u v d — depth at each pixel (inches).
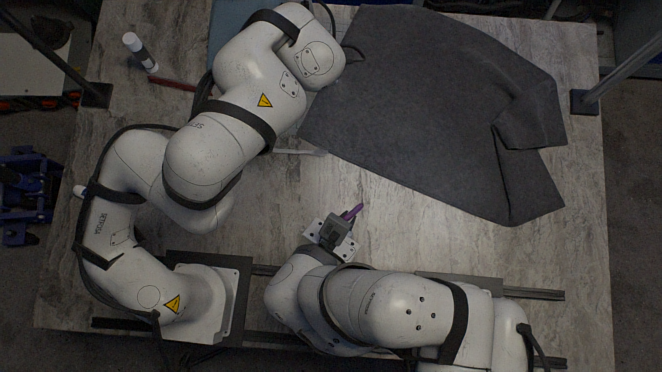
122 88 42.10
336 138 40.75
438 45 42.89
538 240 38.90
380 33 43.18
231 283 36.80
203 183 19.63
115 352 62.97
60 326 37.21
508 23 43.72
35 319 37.34
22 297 64.66
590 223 39.24
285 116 22.19
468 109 41.40
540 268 38.35
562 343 36.96
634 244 66.52
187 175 19.38
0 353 62.91
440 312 18.31
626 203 67.94
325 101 40.96
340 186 39.97
